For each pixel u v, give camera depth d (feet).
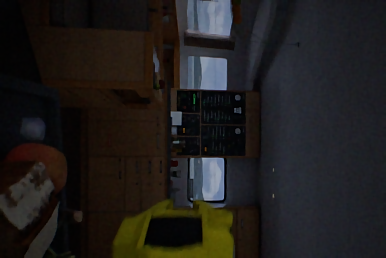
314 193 8.362
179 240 0.496
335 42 7.153
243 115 13.987
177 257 0.460
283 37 11.042
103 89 6.987
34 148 1.600
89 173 12.243
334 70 7.203
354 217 6.307
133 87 6.898
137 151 12.470
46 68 6.684
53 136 2.135
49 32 6.690
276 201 11.854
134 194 12.460
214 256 0.640
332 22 7.307
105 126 12.314
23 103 1.804
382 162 5.366
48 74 6.689
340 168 6.908
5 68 4.736
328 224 7.514
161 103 9.330
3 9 4.685
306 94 8.935
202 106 13.757
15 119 1.723
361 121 6.045
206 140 13.783
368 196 5.800
